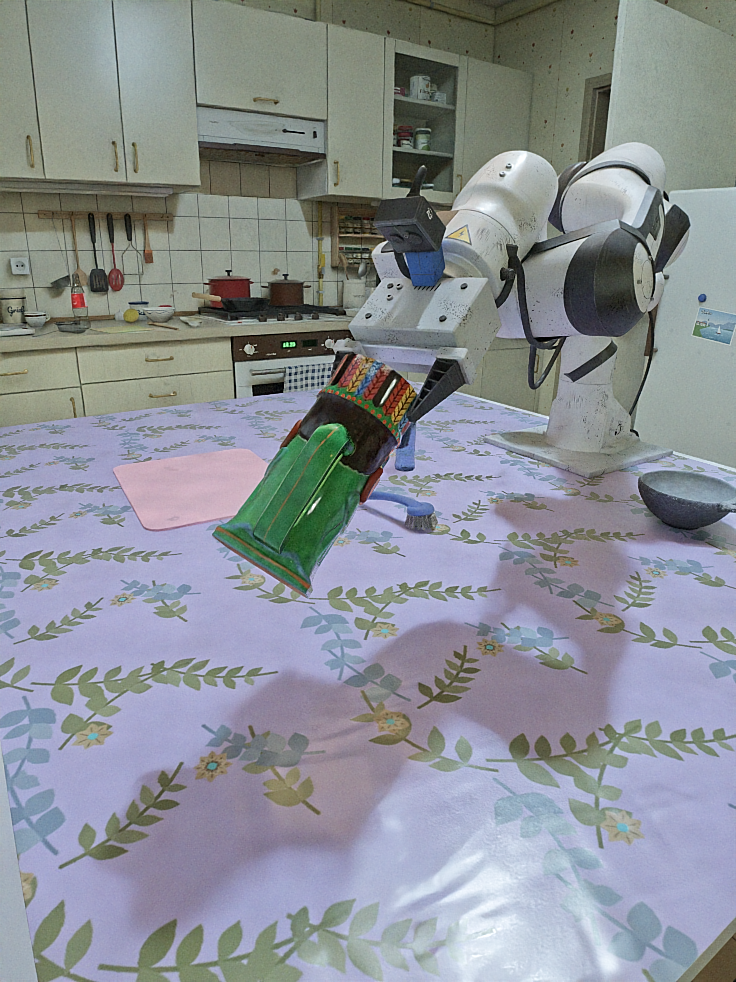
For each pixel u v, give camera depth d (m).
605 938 0.359
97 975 0.334
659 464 1.247
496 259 0.523
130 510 0.983
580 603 0.732
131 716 0.539
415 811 0.450
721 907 0.375
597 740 0.519
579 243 0.566
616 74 1.931
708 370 2.076
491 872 0.403
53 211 2.487
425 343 0.496
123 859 0.406
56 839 0.418
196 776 0.477
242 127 2.523
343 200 3.064
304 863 0.408
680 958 0.346
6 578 0.767
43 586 0.751
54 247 2.542
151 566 0.806
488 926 0.368
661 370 2.227
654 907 0.377
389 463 1.228
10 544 0.859
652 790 0.467
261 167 2.897
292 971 0.341
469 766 0.492
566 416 1.282
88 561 0.816
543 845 0.422
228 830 0.431
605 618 0.701
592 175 0.719
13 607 0.704
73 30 2.079
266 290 3.105
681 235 0.847
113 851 0.412
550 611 0.715
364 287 3.187
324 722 0.538
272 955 0.349
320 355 2.763
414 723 0.538
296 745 0.512
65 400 2.228
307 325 2.628
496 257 0.523
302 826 0.436
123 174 2.318
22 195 2.419
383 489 1.089
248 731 0.526
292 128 2.634
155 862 0.405
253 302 2.582
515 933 0.363
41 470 1.162
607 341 1.219
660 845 0.421
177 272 2.846
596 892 0.388
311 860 0.410
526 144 3.293
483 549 0.868
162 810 0.446
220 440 1.367
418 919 0.372
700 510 0.878
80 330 2.251
